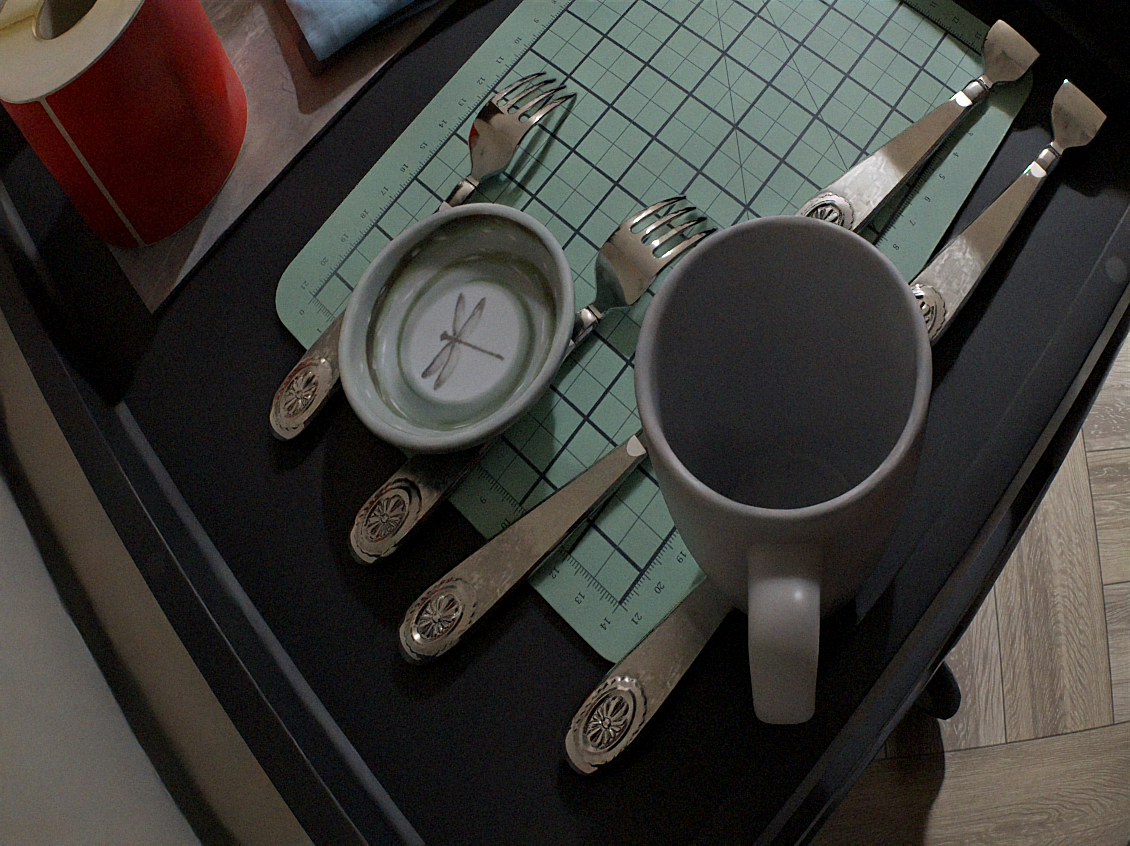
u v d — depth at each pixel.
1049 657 1.158
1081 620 1.165
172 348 0.458
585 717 0.360
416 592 0.397
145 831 0.308
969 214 0.416
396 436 0.385
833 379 0.347
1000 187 0.418
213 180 0.475
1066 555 1.198
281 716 0.335
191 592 0.351
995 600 1.197
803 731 0.302
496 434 0.379
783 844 0.606
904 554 0.371
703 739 0.360
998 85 0.434
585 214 0.442
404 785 0.371
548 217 0.445
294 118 0.490
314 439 0.428
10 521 0.391
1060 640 1.162
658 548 0.385
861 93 0.443
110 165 0.429
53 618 0.366
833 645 0.364
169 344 0.459
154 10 0.402
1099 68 0.432
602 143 0.454
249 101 0.500
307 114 0.490
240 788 0.448
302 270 0.457
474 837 0.360
